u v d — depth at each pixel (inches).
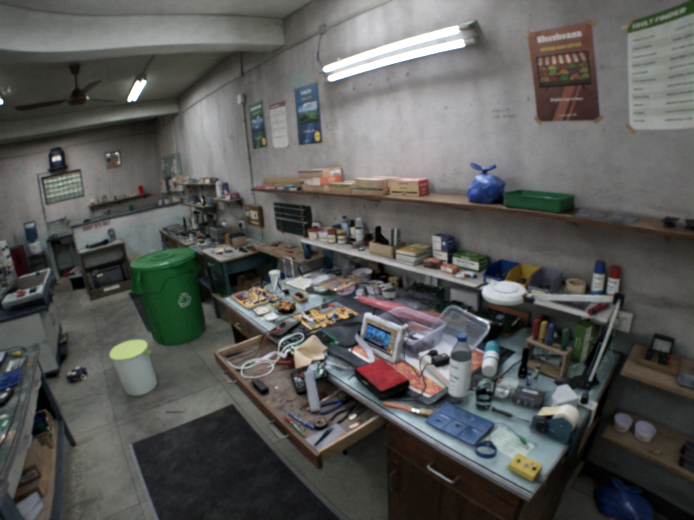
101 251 209.28
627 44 42.61
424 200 73.93
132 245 221.66
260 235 160.02
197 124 196.12
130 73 138.17
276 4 96.18
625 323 52.69
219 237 168.28
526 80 58.00
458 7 63.24
